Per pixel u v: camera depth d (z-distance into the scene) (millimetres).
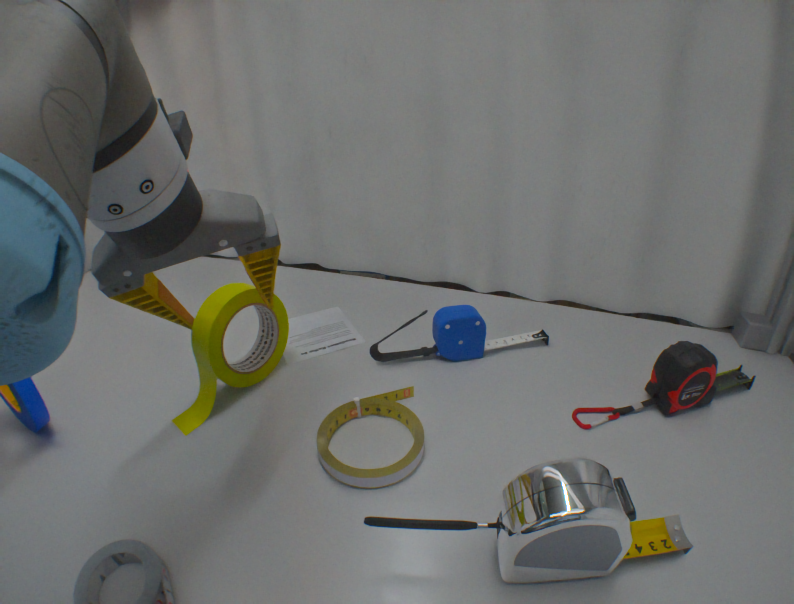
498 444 283
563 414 306
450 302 503
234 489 247
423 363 384
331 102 495
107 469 251
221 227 209
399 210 529
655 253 419
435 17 394
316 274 606
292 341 427
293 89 505
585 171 414
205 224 202
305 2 426
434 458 274
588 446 272
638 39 311
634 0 293
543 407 316
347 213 570
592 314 460
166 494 237
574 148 406
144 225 165
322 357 398
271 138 551
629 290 443
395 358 380
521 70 388
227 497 240
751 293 387
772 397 286
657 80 323
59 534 190
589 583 176
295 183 585
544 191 434
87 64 75
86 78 74
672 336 403
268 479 257
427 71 426
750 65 270
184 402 331
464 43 395
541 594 175
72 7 70
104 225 154
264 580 187
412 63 422
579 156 409
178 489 242
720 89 305
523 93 399
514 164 446
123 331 456
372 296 526
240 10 467
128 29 563
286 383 359
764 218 340
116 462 258
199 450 279
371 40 434
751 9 241
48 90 57
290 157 565
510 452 274
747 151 310
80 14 73
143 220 160
